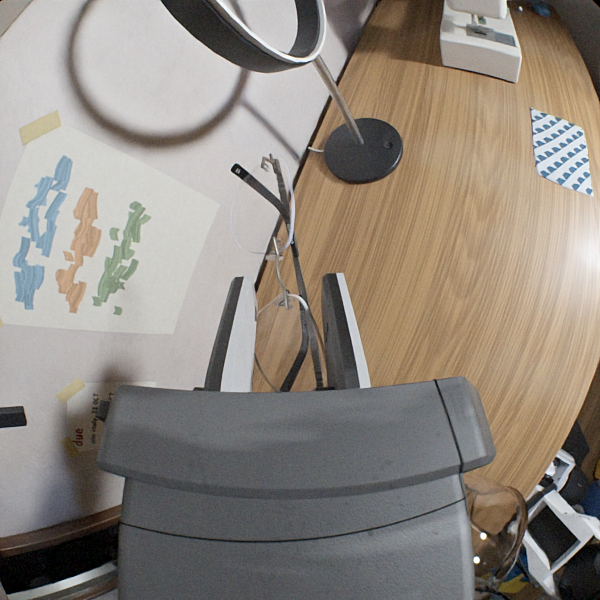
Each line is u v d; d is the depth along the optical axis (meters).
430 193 0.370
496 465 0.283
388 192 0.402
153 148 0.248
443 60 0.328
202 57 0.228
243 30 0.113
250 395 0.058
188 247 0.351
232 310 0.095
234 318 0.092
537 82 0.248
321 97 0.463
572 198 0.248
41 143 0.134
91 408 0.277
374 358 0.396
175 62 0.206
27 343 0.184
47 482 0.205
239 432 0.051
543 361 0.272
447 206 0.357
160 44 0.175
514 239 0.306
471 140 0.335
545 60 0.219
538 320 0.282
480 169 0.330
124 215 0.253
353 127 0.357
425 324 0.365
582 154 0.223
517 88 0.276
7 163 0.111
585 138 0.212
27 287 0.173
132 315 0.308
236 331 0.087
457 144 0.348
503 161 0.310
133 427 0.050
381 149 0.392
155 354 0.364
